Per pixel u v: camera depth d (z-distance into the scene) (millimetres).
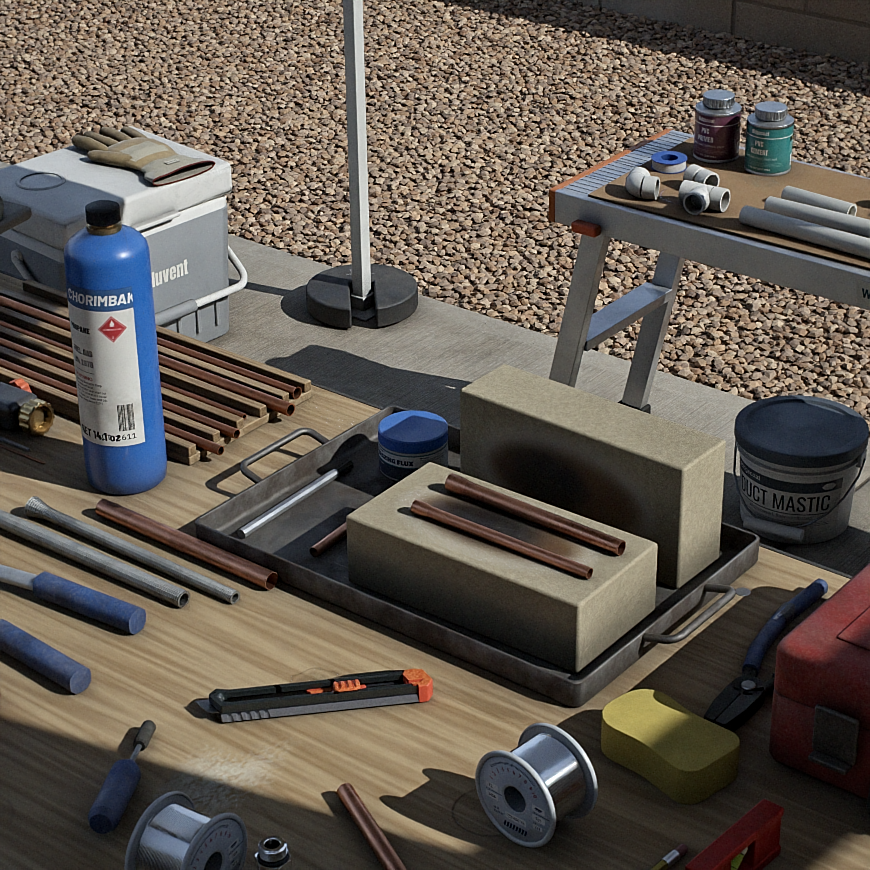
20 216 3239
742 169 3196
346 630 1709
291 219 4383
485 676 1650
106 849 1474
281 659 1675
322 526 1847
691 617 1719
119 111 4958
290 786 1533
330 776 1543
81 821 1501
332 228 4338
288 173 4607
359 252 3928
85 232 1813
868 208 3055
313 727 1595
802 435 3204
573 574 1651
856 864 1449
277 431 2007
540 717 1602
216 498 1898
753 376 3731
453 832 1485
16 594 1763
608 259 4179
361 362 3795
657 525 1734
